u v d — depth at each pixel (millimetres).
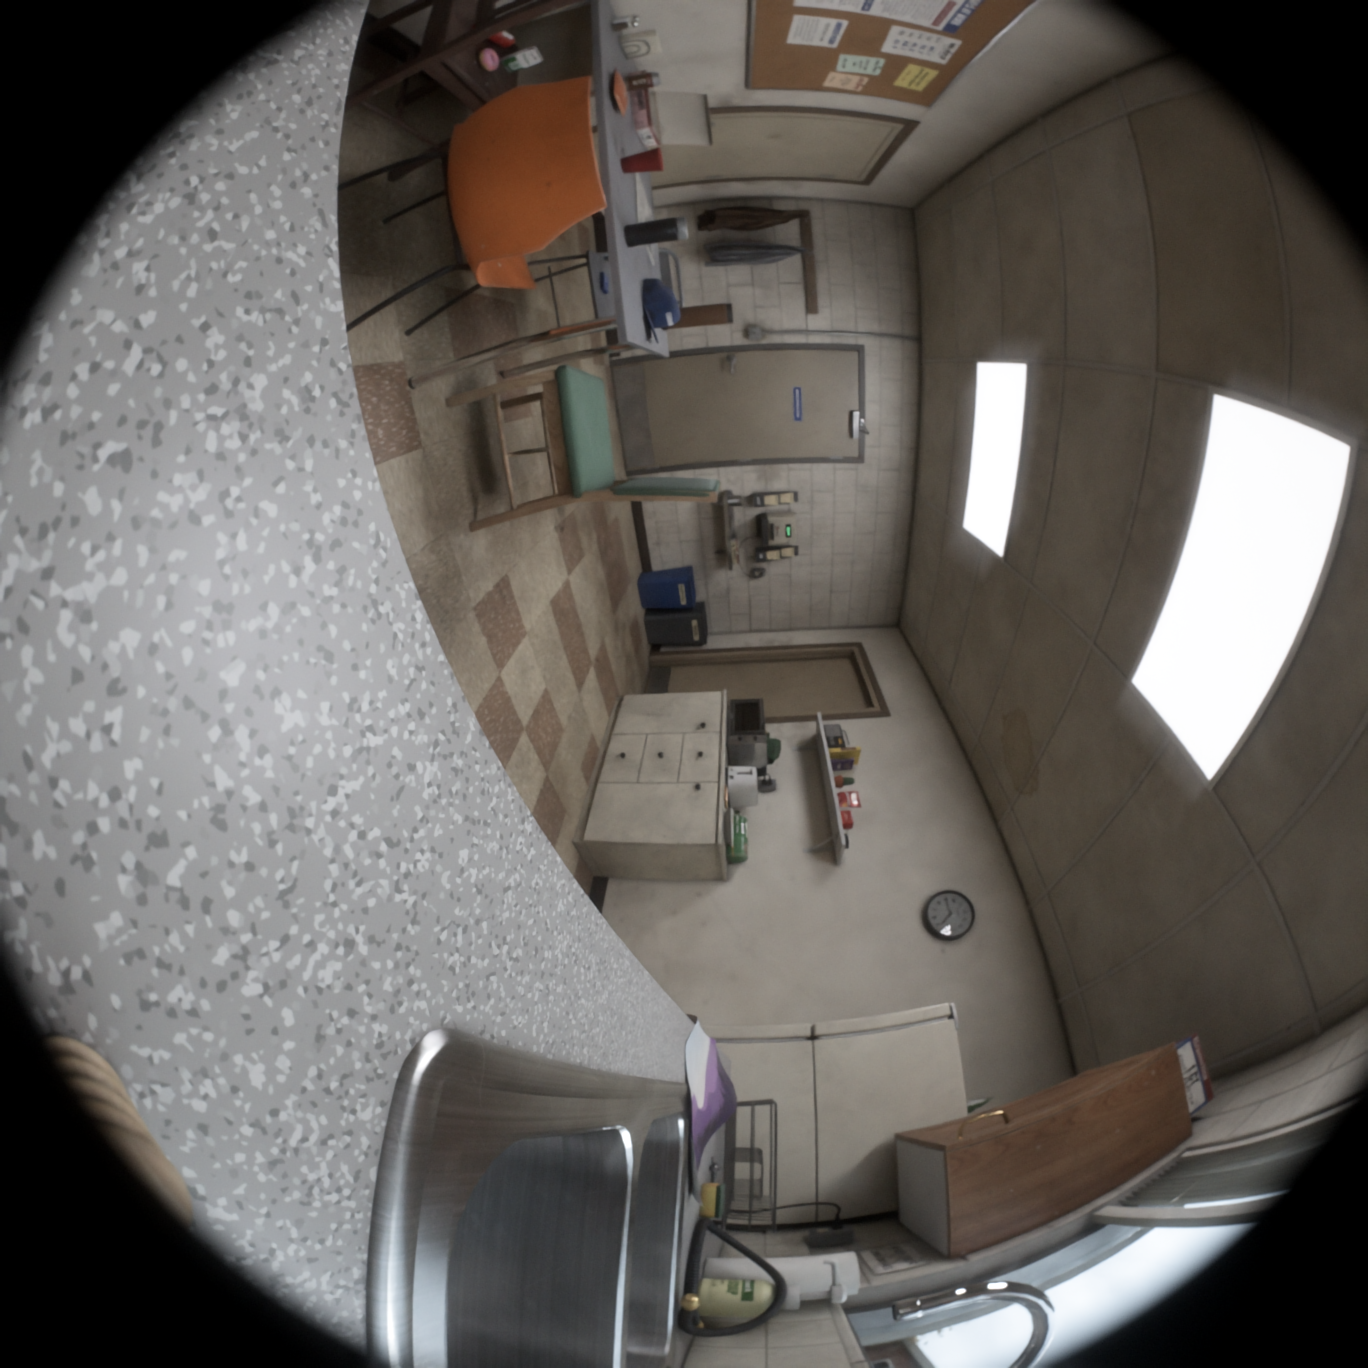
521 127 320
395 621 94
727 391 3149
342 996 54
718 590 4253
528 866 152
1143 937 987
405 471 1035
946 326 2288
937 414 2816
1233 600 726
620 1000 227
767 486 3626
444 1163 52
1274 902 422
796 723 3384
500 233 498
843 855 2416
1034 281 1259
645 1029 266
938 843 2374
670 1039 336
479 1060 86
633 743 2747
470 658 1434
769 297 2654
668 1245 183
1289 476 401
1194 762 906
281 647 58
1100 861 1379
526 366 1487
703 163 1544
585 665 2605
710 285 2609
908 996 1667
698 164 1554
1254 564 616
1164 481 959
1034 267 1206
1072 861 1582
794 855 2458
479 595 1497
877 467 3456
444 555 1273
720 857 2180
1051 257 1058
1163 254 488
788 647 4221
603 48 311
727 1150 542
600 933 215
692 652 4287
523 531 1836
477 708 1463
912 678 3692
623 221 775
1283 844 454
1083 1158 295
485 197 428
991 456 2188
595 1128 142
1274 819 514
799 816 2685
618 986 228
